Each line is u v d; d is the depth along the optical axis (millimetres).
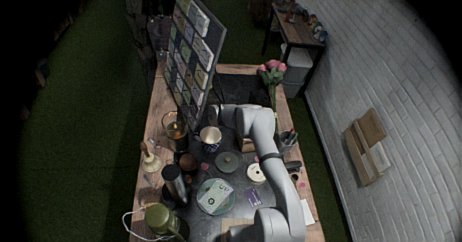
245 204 830
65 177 1658
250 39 3097
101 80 2274
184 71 860
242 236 591
